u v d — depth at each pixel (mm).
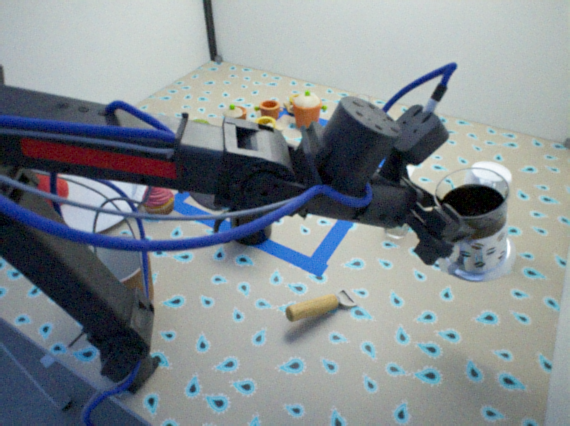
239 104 1193
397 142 409
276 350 634
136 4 1090
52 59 949
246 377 604
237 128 384
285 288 718
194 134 361
